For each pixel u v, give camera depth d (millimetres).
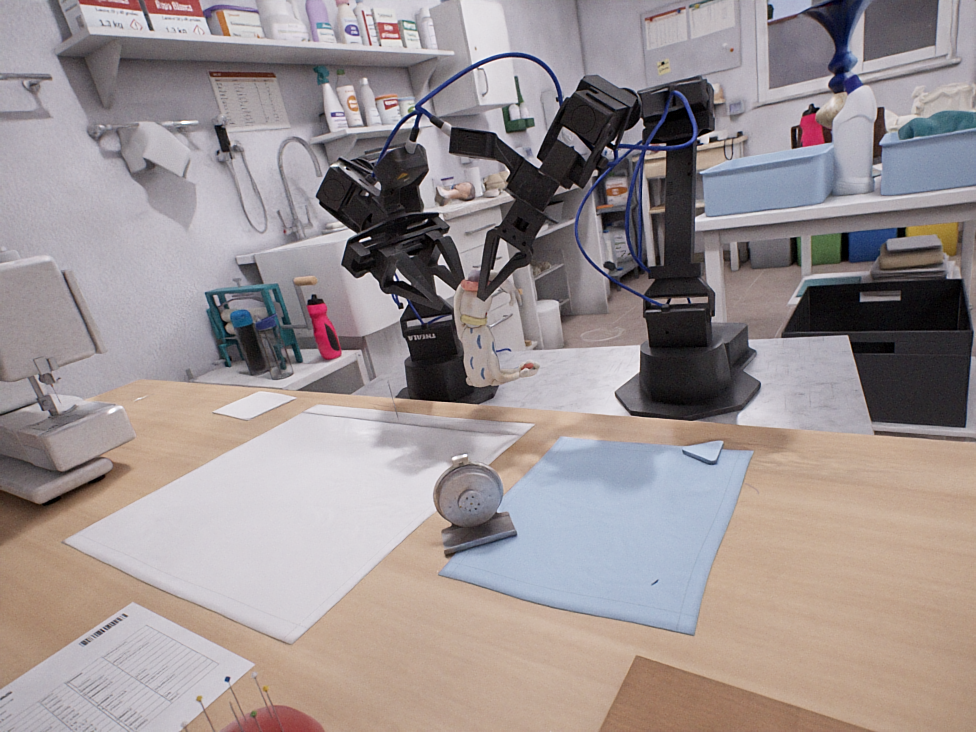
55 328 731
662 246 4867
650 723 316
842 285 1984
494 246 623
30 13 1808
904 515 437
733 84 4240
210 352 2297
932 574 380
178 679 419
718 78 4276
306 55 2454
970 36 3519
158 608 503
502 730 333
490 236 609
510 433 689
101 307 1986
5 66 1763
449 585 458
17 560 632
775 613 374
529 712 340
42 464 773
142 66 2065
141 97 2065
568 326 3816
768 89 4177
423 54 2887
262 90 2435
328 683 389
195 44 2014
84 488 784
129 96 2034
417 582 469
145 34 1847
